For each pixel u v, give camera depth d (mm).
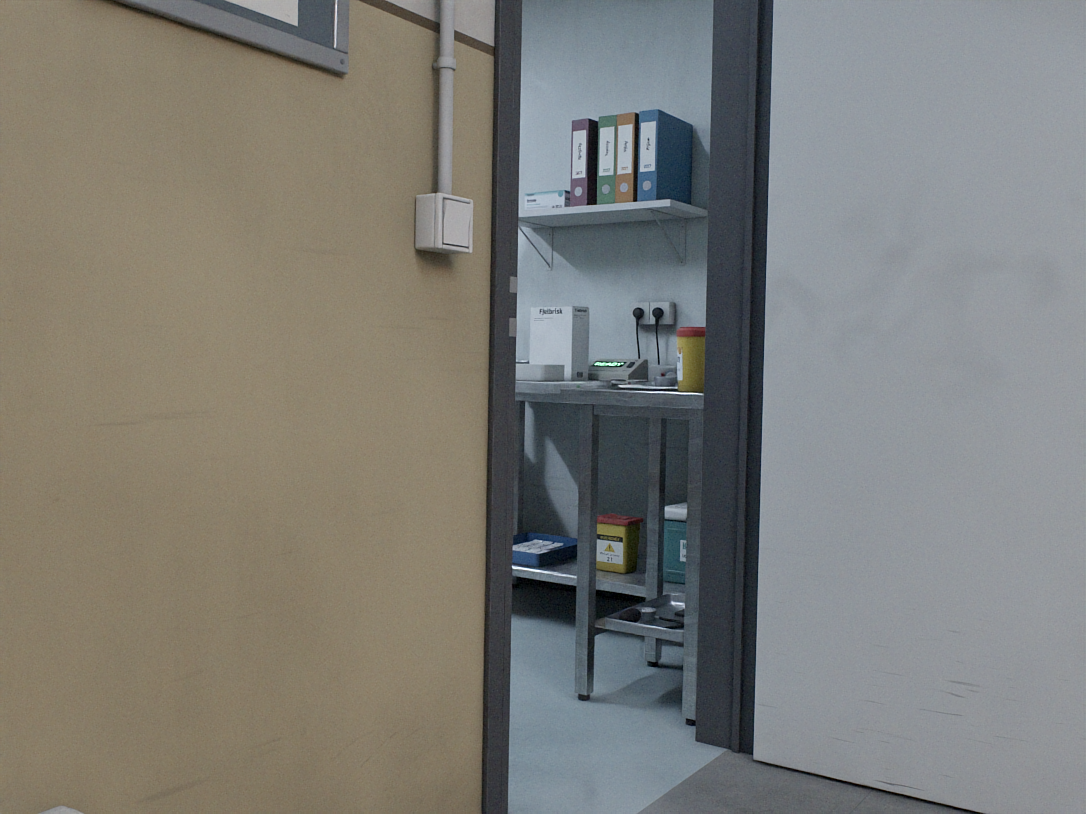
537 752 2517
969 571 2204
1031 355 2130
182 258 1130
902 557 2278
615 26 4103
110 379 1064
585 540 2883
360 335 1358
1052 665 2121
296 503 1277
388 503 1413
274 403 1243
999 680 2176
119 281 1069
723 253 2540
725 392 2545
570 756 2495
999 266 2159
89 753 1060
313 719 1314
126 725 1094
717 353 2554
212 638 1181
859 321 2317
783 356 2414
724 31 2527
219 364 1175
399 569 1437
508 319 1603
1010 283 2148
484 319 1573
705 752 2537
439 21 1463
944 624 2233
